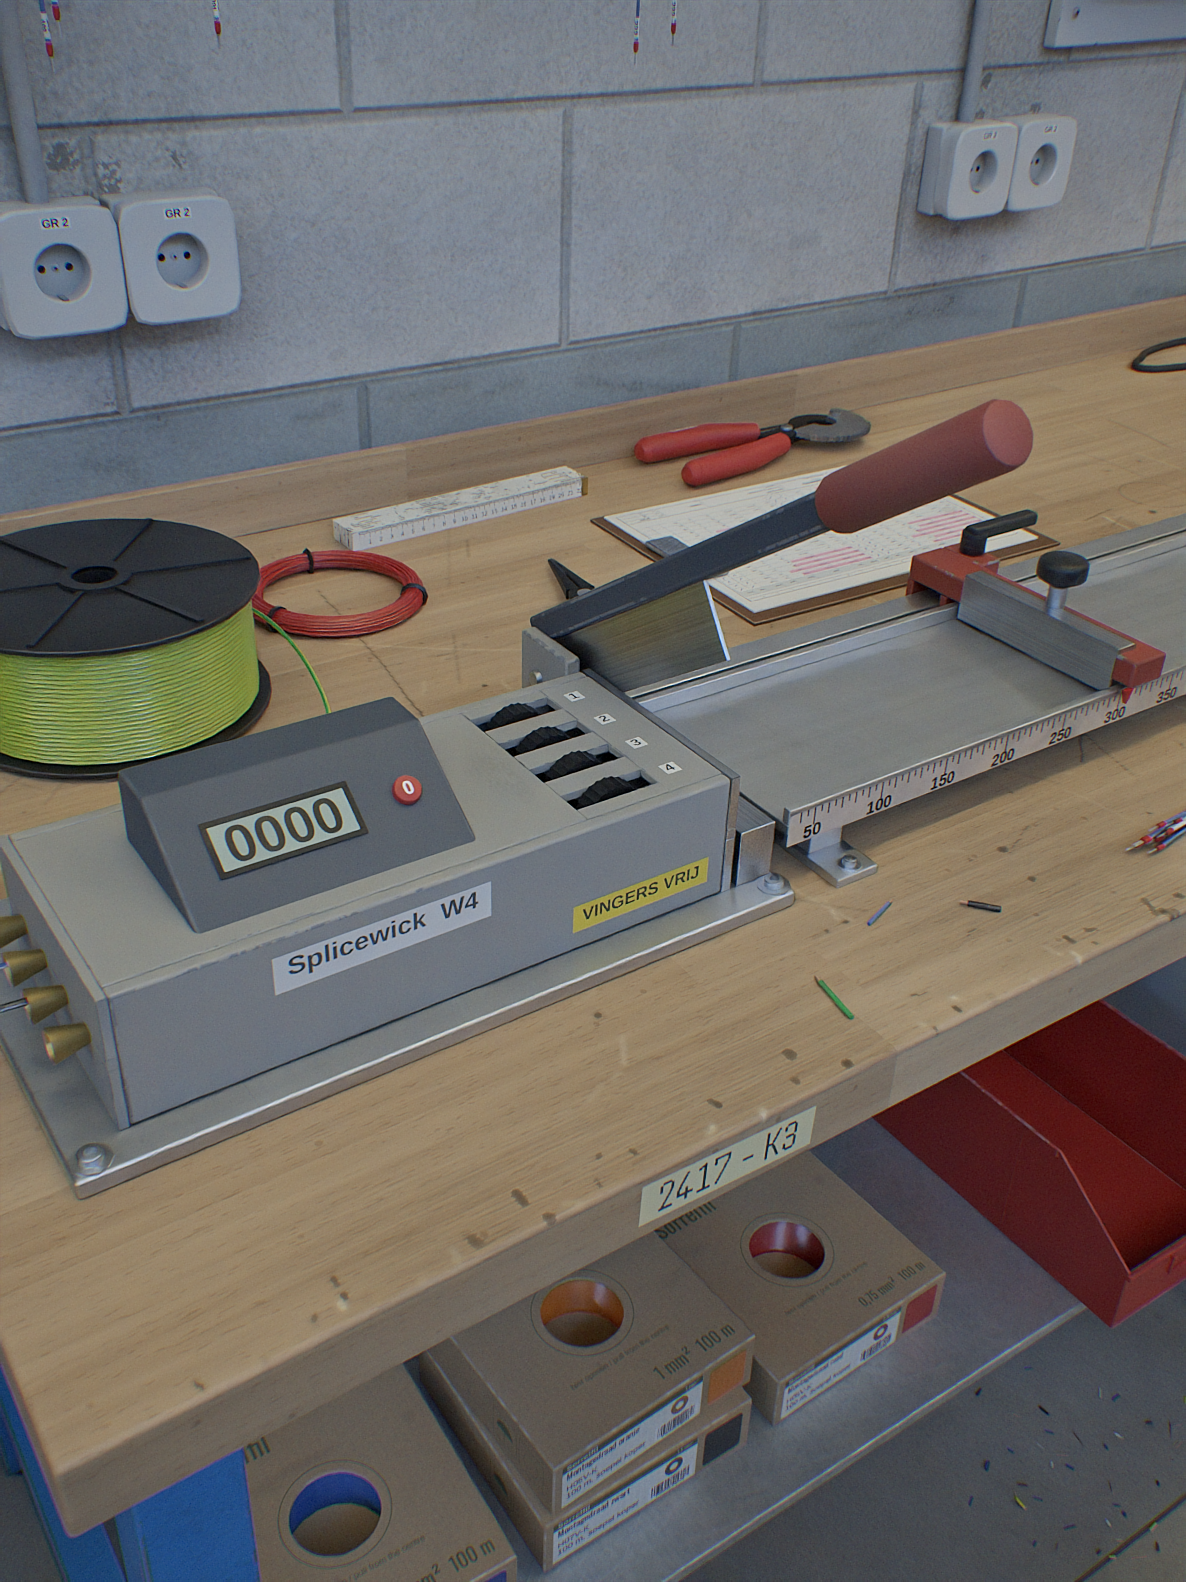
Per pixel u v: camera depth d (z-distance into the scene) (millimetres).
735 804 780
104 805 879
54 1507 1268
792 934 794
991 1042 770
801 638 996
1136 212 1701
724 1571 1434
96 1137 643
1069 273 1683
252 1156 650
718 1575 1430
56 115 1035
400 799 706
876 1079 721
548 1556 1207
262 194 1137
